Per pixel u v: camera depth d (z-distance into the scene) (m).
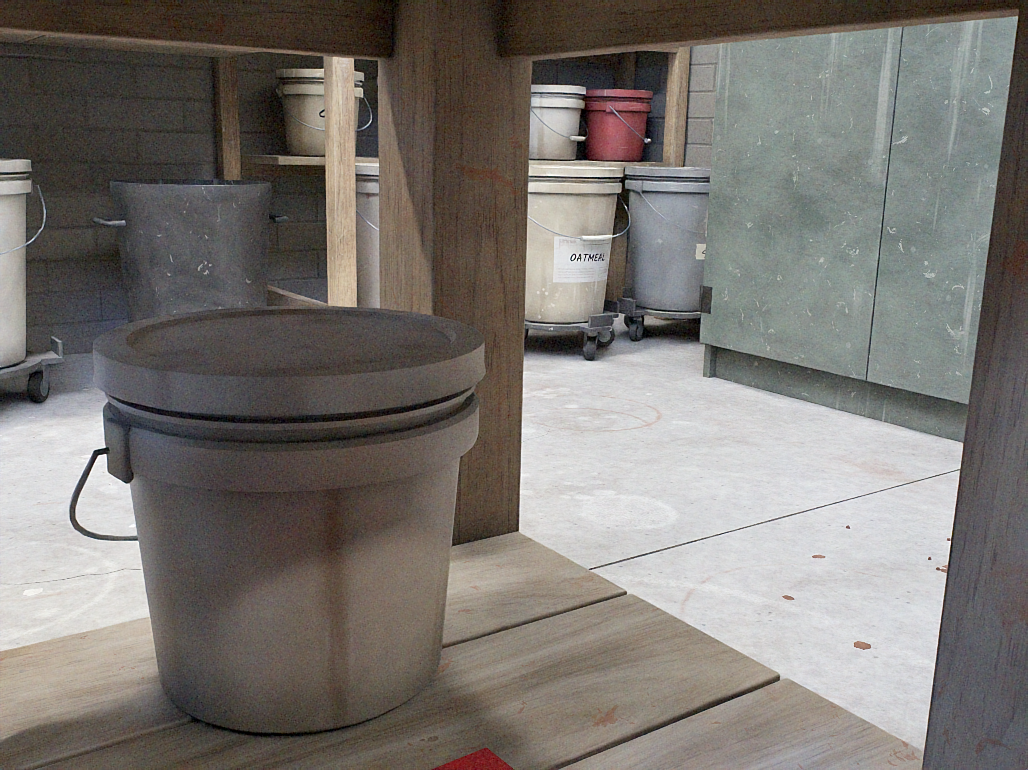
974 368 0.406
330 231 2.050
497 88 0.744
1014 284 0.389
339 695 0.535
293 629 0.517
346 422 0.486
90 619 1.101
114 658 0.615
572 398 2.126
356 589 0.522
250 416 0.481
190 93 2.477
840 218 1.979
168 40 0.665
